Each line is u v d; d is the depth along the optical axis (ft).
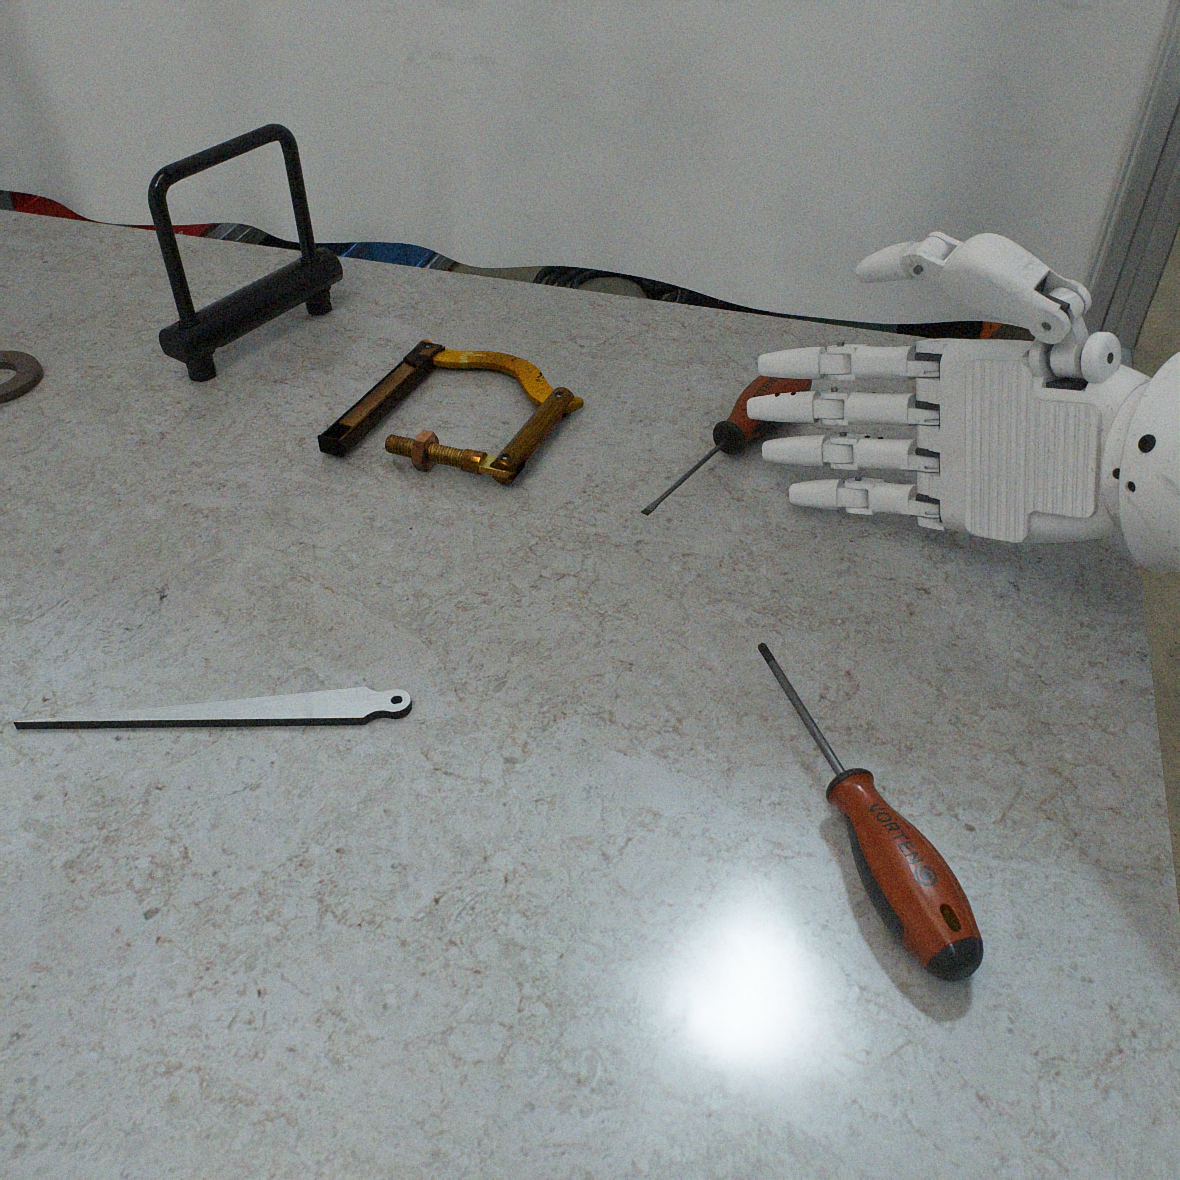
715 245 2.172
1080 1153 1.035
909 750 1.387
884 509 1.632
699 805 1.324
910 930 1.138
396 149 2.276
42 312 2.189
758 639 1.529
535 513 1.731
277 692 1.454
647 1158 1.031
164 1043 1.109
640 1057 1.100
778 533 1.697
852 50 1.862
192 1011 1.134
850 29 1.843
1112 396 1.291
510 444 1.780
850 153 1.970
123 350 2.084
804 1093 1.075
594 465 1.823
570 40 2.036
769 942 1.193
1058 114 1.899
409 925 1.206
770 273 2.151
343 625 1.547
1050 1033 1.120
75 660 1.495
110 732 1.404
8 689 1.456
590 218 2.258
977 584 1.614
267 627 1.543
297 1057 1.099
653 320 2.174
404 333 2.134
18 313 2.185
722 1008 1.138
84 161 2.399
